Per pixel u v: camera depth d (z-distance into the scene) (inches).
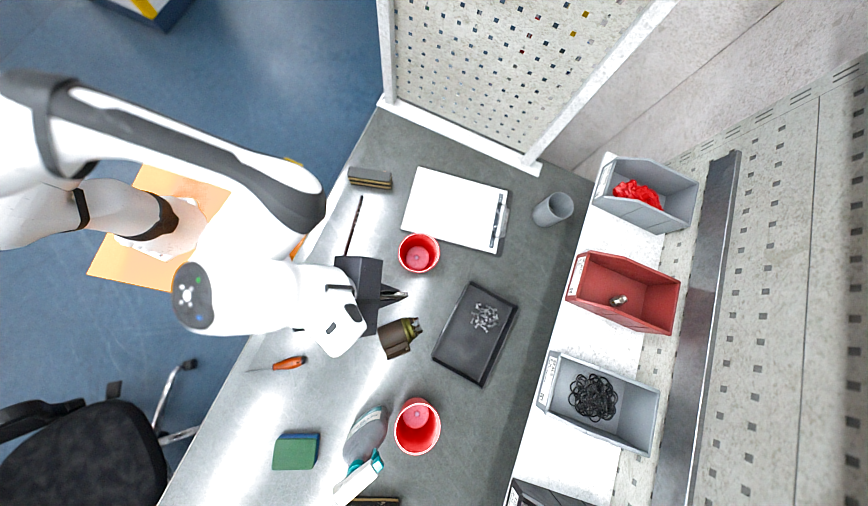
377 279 18.66
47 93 8.29
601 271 23.05
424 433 27.18
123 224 23.17
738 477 14.06
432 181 34.24
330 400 28.05
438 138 35.74
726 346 16.88
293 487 26.17
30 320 54.06
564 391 20.66
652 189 25.33
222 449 26.10
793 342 14.17
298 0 76.89
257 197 11.94
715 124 27.57
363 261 17.51
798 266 15.21
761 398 14.45
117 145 9.38
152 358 55.25
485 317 30.79
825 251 14.43
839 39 20.10
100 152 9.30
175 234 27.91
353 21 77.70
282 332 28.80
